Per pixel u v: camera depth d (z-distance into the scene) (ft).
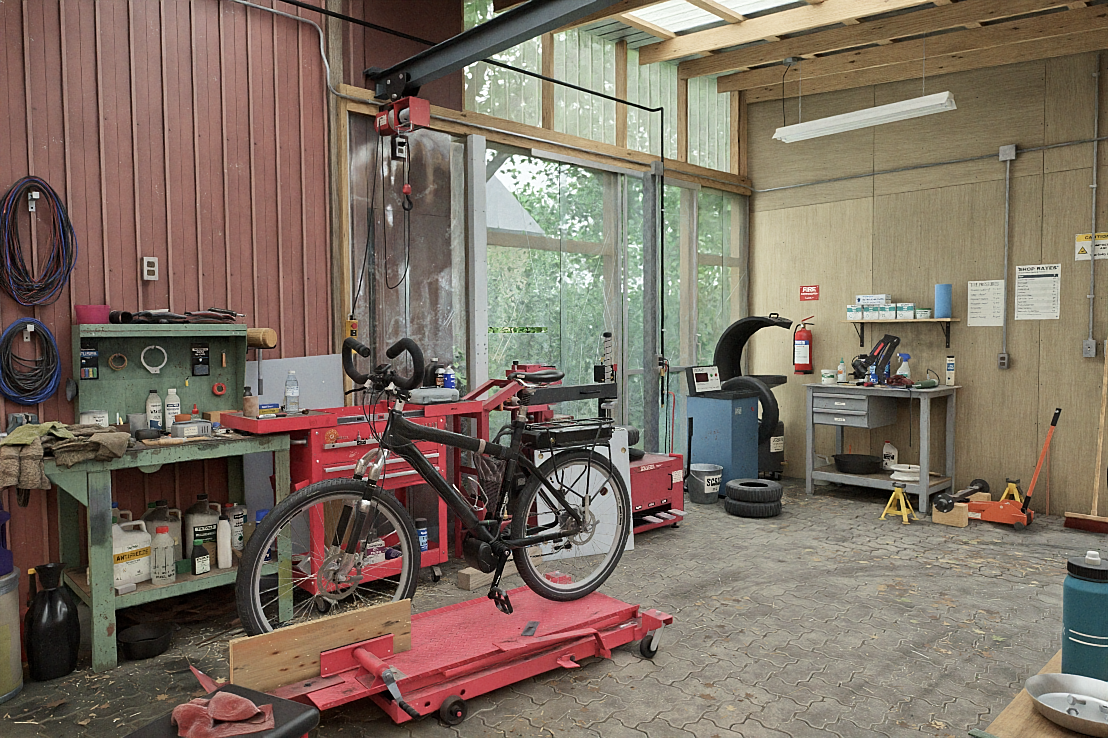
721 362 22.066
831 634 11.099
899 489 17.642
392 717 8.428
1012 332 18.467
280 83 13.536
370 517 15.028
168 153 12.258
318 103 14.038
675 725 8.571
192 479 12.708
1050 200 17.793
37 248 11.130
